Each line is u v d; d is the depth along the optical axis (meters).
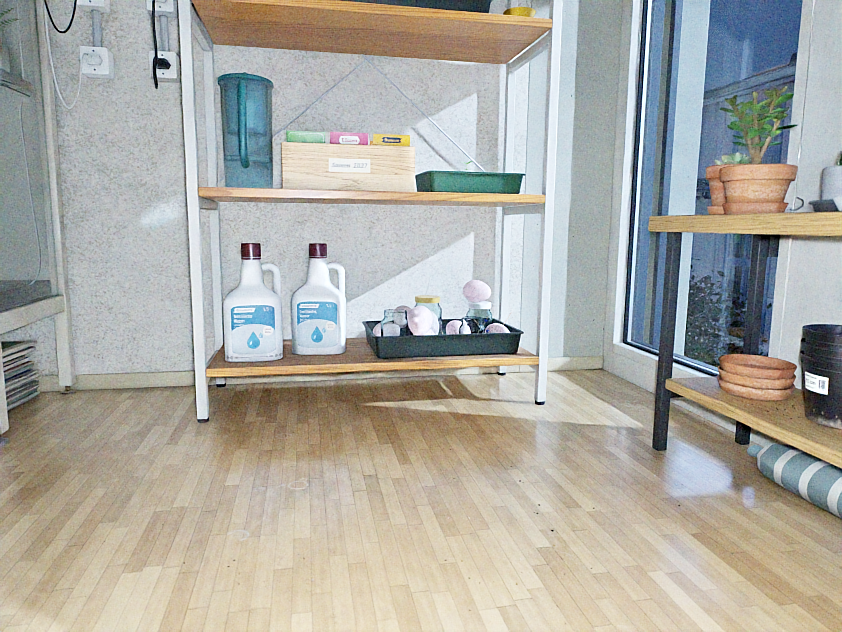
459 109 1.602
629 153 1.654
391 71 1.553
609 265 1.745
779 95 0.899
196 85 1.464
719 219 0.934
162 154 1.471
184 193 1.494
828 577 0.730
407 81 1.564
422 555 0.768
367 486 0.969
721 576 0.730
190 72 1.166
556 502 0.921
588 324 1.771
